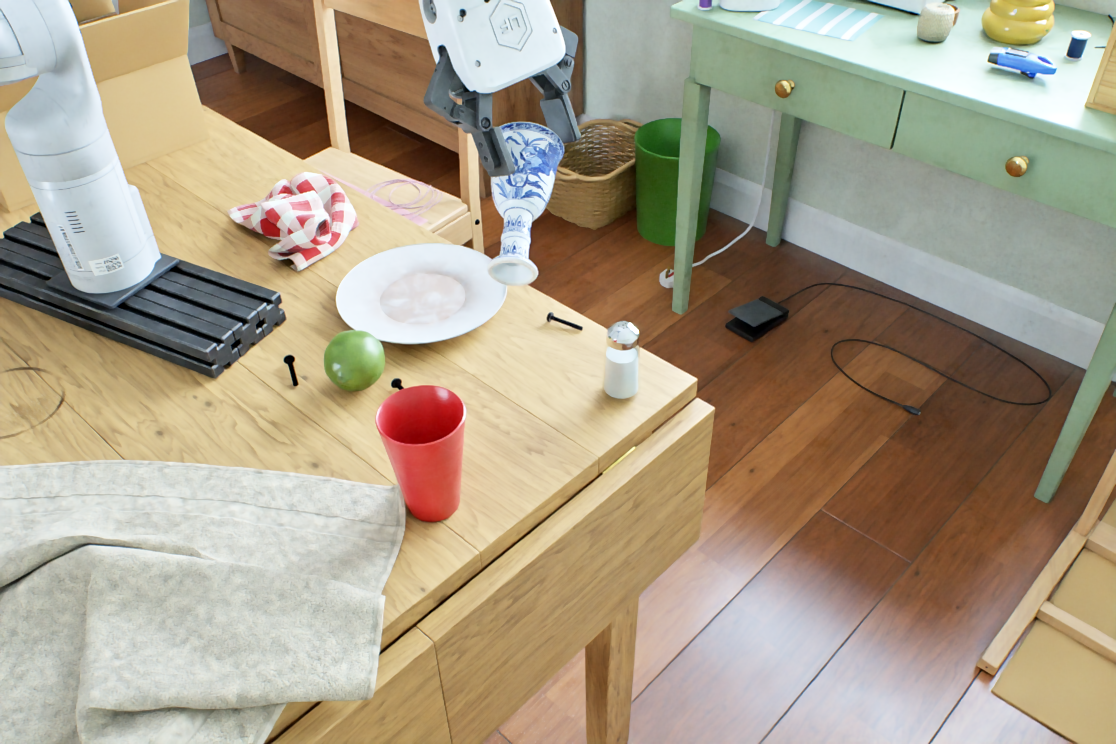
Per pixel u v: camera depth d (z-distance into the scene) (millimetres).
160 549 838
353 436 984
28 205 1338
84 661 766
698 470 1089
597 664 1338
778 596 1733
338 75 1999
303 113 3223
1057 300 2168
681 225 2204
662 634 1676
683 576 1768
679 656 1643
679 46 2553
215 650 768
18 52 915
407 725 860
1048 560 1784
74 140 989
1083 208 1553
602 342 1093
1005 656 1602
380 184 1958
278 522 894
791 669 1621
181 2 1300
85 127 992
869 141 1760
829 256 2529
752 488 1929
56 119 976
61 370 1070
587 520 941
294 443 978
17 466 955
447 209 1882
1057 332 2190
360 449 970
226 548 867
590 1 2691
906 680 1603
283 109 3248
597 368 1059
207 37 3532
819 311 2363
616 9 2641
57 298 1110
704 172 2456
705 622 1693
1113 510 1865
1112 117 1507
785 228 2585
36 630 805
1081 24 1787
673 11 1894
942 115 1640
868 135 1755
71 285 1111
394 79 2780
